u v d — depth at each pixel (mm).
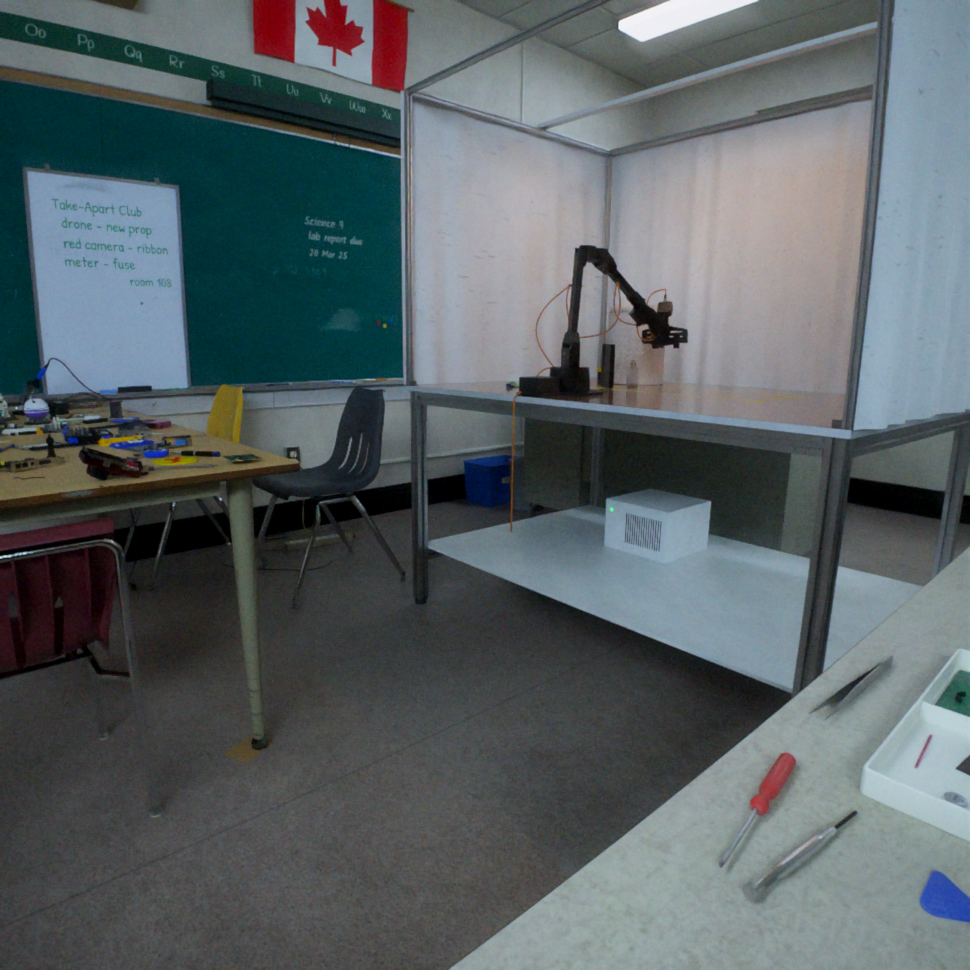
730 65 1949
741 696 1875
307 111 3075
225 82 2804
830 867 288
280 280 3232
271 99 2952
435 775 1522
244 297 3127
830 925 257
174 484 1277
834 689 445
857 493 4213
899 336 1314
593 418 1764
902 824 313
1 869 1187
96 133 2592
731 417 1441
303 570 2469
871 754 371
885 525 3709
